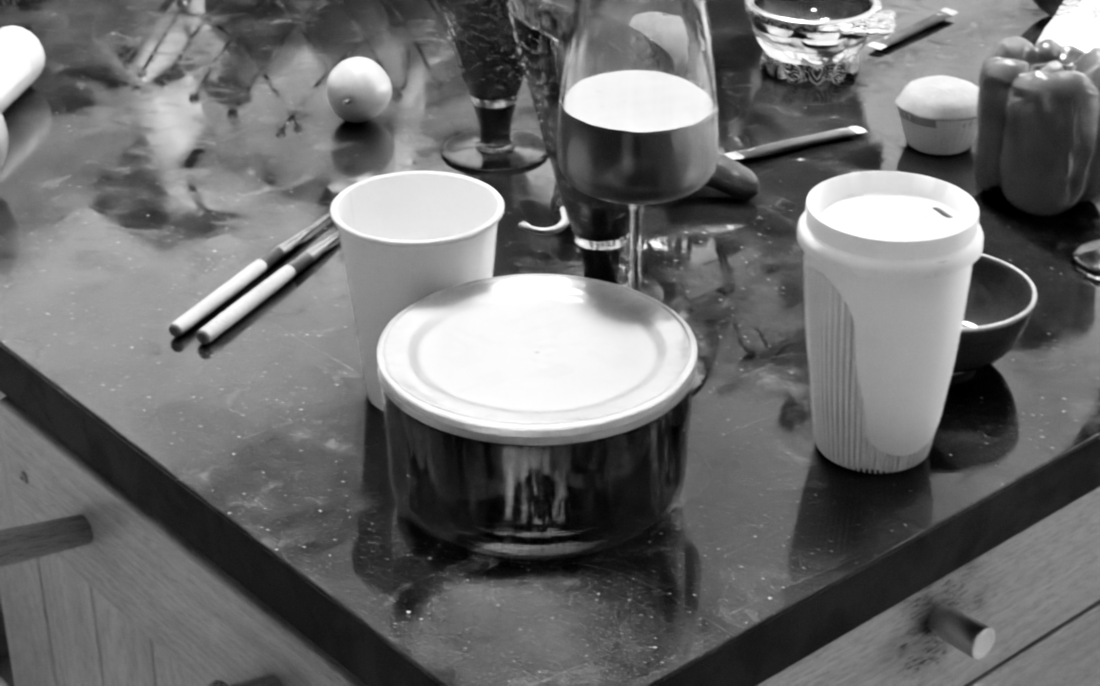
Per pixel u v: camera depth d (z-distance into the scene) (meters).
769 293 1.211
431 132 1.433
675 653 0.902
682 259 1.252
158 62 1.558
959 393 1.105
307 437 1.066
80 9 1.667
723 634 0.914
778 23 1.482
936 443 1.059
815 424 1.045
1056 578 1.168
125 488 1.085
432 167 1.379
